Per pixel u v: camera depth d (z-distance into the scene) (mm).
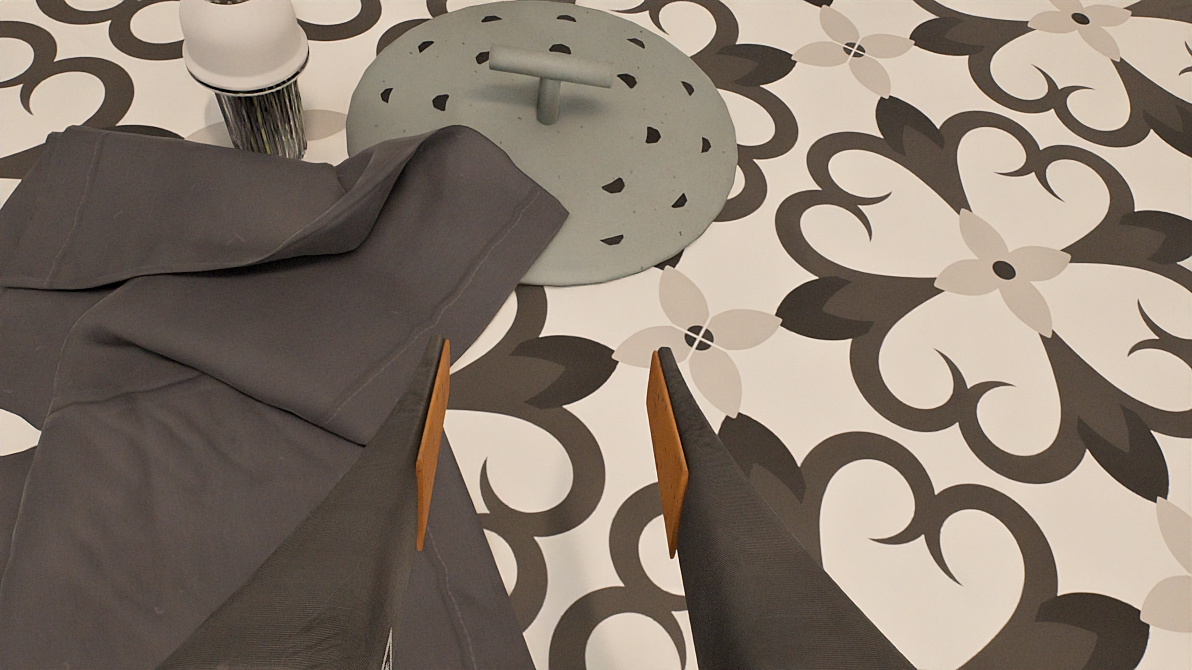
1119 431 379
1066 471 366
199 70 351
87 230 372
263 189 372
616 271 390
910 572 334
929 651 319
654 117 441
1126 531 354
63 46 435
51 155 387
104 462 308
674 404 184
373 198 362
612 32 474
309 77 441
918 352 391
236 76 349
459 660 297
